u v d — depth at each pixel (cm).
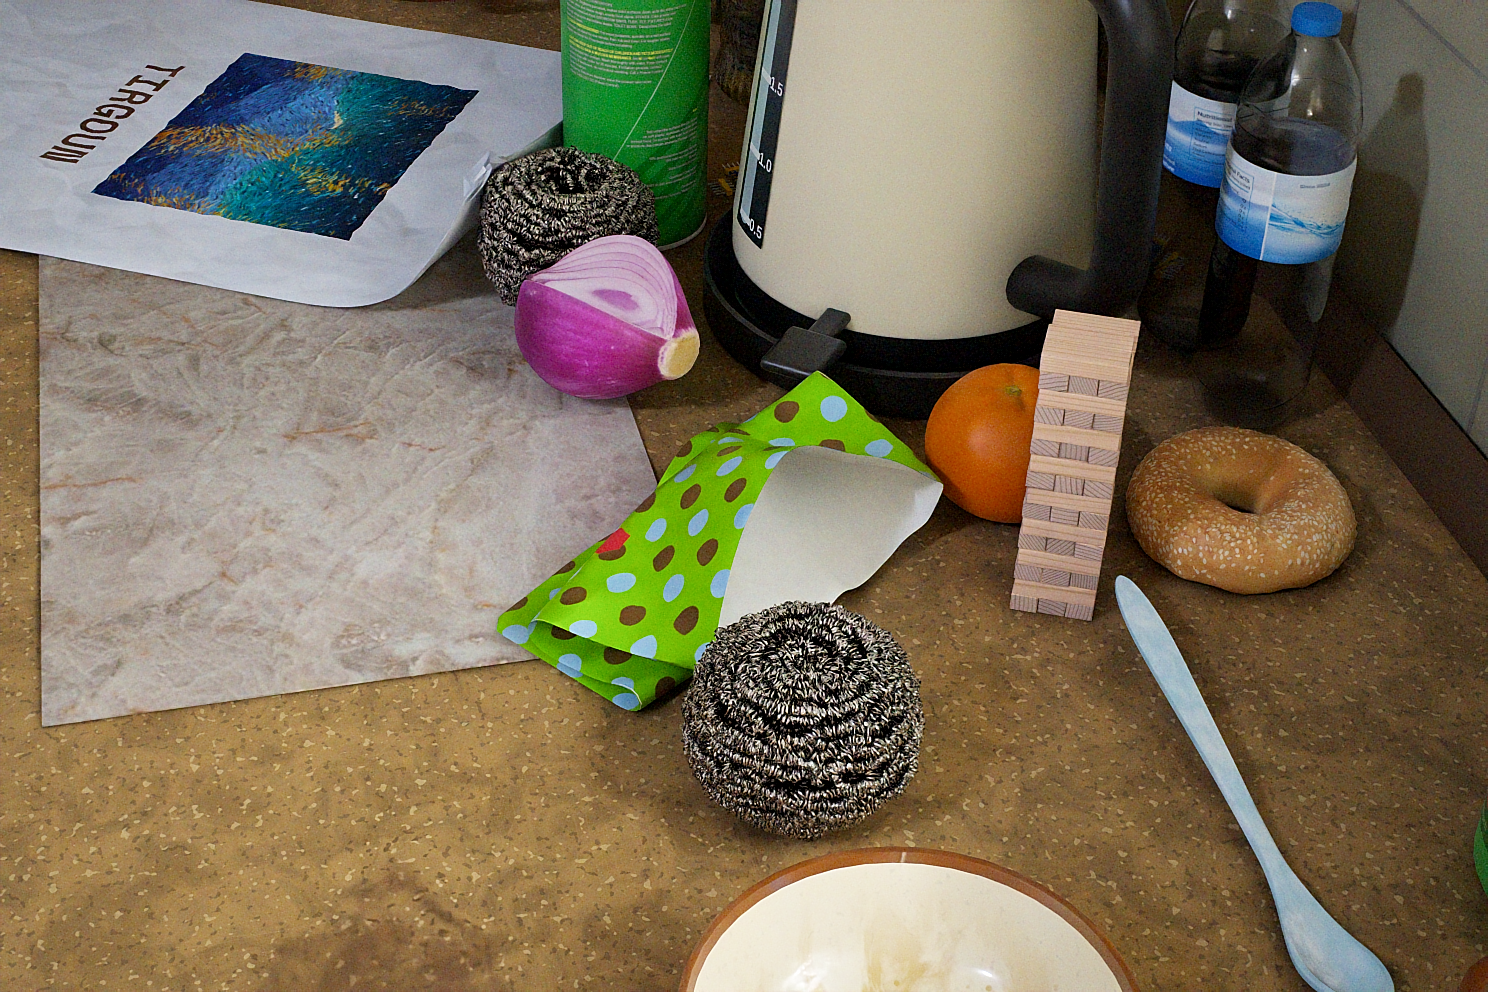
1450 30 89.7
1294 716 80.9
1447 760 79.4
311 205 106.7
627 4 97.2
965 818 76.5
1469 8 88.2
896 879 68.9
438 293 101.1
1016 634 84.1
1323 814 77.1
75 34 120.4
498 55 119.7
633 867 74.3
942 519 89.5
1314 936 72.3
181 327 98.4
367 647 82.2
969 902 68.7
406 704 80.1
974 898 68.6
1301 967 70.7
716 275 99.4
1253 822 75.4
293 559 86.0
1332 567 86.2
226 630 82.7
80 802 75.9
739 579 84.1
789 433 88.0
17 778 76.7
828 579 84.0
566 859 74.5
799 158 91.9
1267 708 81.2
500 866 74.1
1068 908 67.1
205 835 74.8
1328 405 96.5
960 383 88.5
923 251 91.5
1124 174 85.0
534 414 94.0
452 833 75.2
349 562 86.0
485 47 120.4
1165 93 83.4
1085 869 74.7
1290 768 78.8
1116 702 81.3
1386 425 94.3
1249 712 81.0
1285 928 72.3
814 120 90.6
